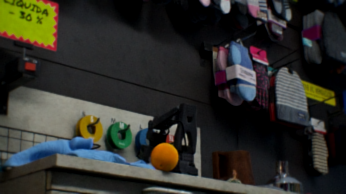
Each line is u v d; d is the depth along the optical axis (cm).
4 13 177.5
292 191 189.3
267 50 284.0
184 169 173.8
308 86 296.4
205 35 257.5
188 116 183.5
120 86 220.5
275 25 251.1
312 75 304.0
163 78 235.7
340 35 300.7
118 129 207.2
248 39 276.4
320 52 294.4
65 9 212.0
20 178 135.6
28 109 191.4
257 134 265.4
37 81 198.0
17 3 181.2
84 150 139.8
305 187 279.5
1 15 176.7
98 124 202.1
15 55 194.8
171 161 144.1
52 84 201.5
